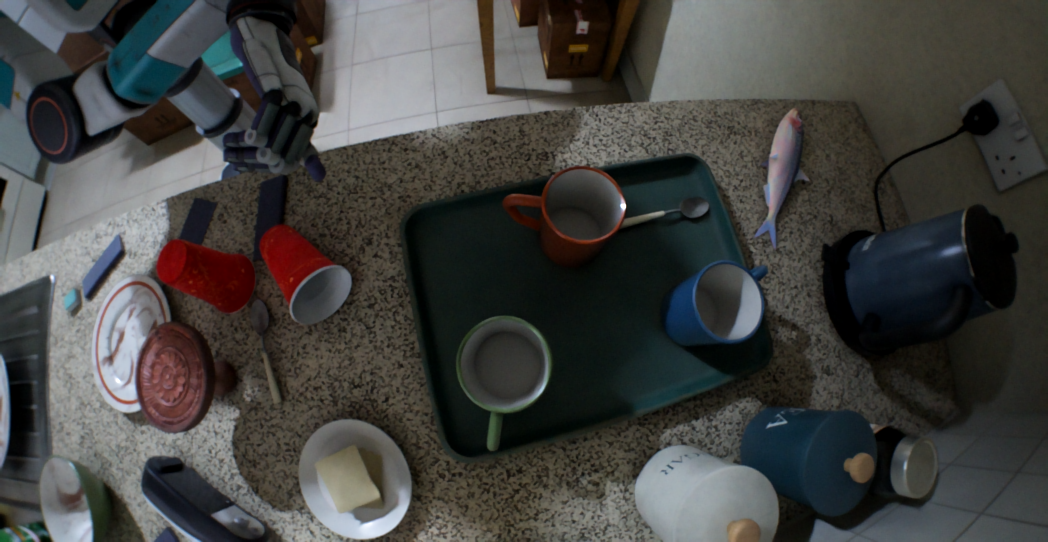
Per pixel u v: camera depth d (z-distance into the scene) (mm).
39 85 181
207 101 624
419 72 1578
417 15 1680
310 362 388
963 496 252
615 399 400
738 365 415
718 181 492
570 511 371
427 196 452
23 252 1052
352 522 340
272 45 242
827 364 437
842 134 548
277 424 365
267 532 315
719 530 261
